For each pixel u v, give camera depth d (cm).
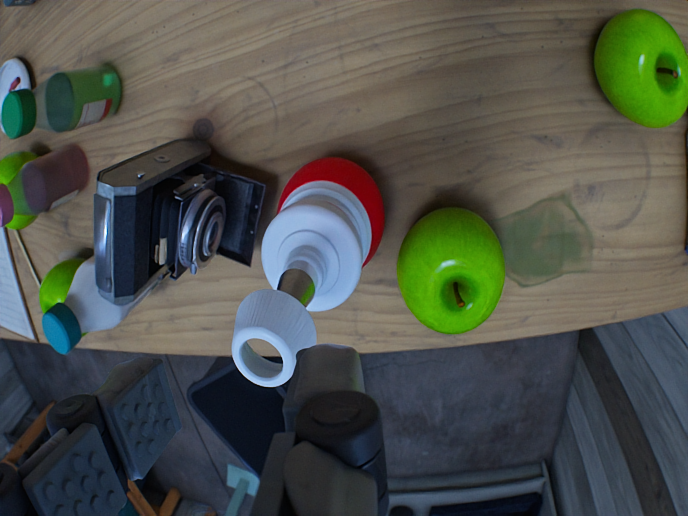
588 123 23.7
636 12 15.4
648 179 23.6
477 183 27.5
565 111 24.0
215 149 30.7
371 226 23.9
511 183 26.9
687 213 23.3
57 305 23.9
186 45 27.9
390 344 33.9
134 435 6.7
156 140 31.4
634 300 27.4
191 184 25.4
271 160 30.1
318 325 34.6
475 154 26.8
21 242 39.9
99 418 6.3
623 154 23.7
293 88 27.8
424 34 24.5
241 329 13.9
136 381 7.4
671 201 23.5
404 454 156.6
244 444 106.0
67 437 5.3
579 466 109.3
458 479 153.1
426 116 26.6
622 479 74.1
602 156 24.3
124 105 30.8
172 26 27.5
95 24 28.4
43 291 31.7
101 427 6.2
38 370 204.8
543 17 21.9
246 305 14.8
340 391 5.9
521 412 137.6
